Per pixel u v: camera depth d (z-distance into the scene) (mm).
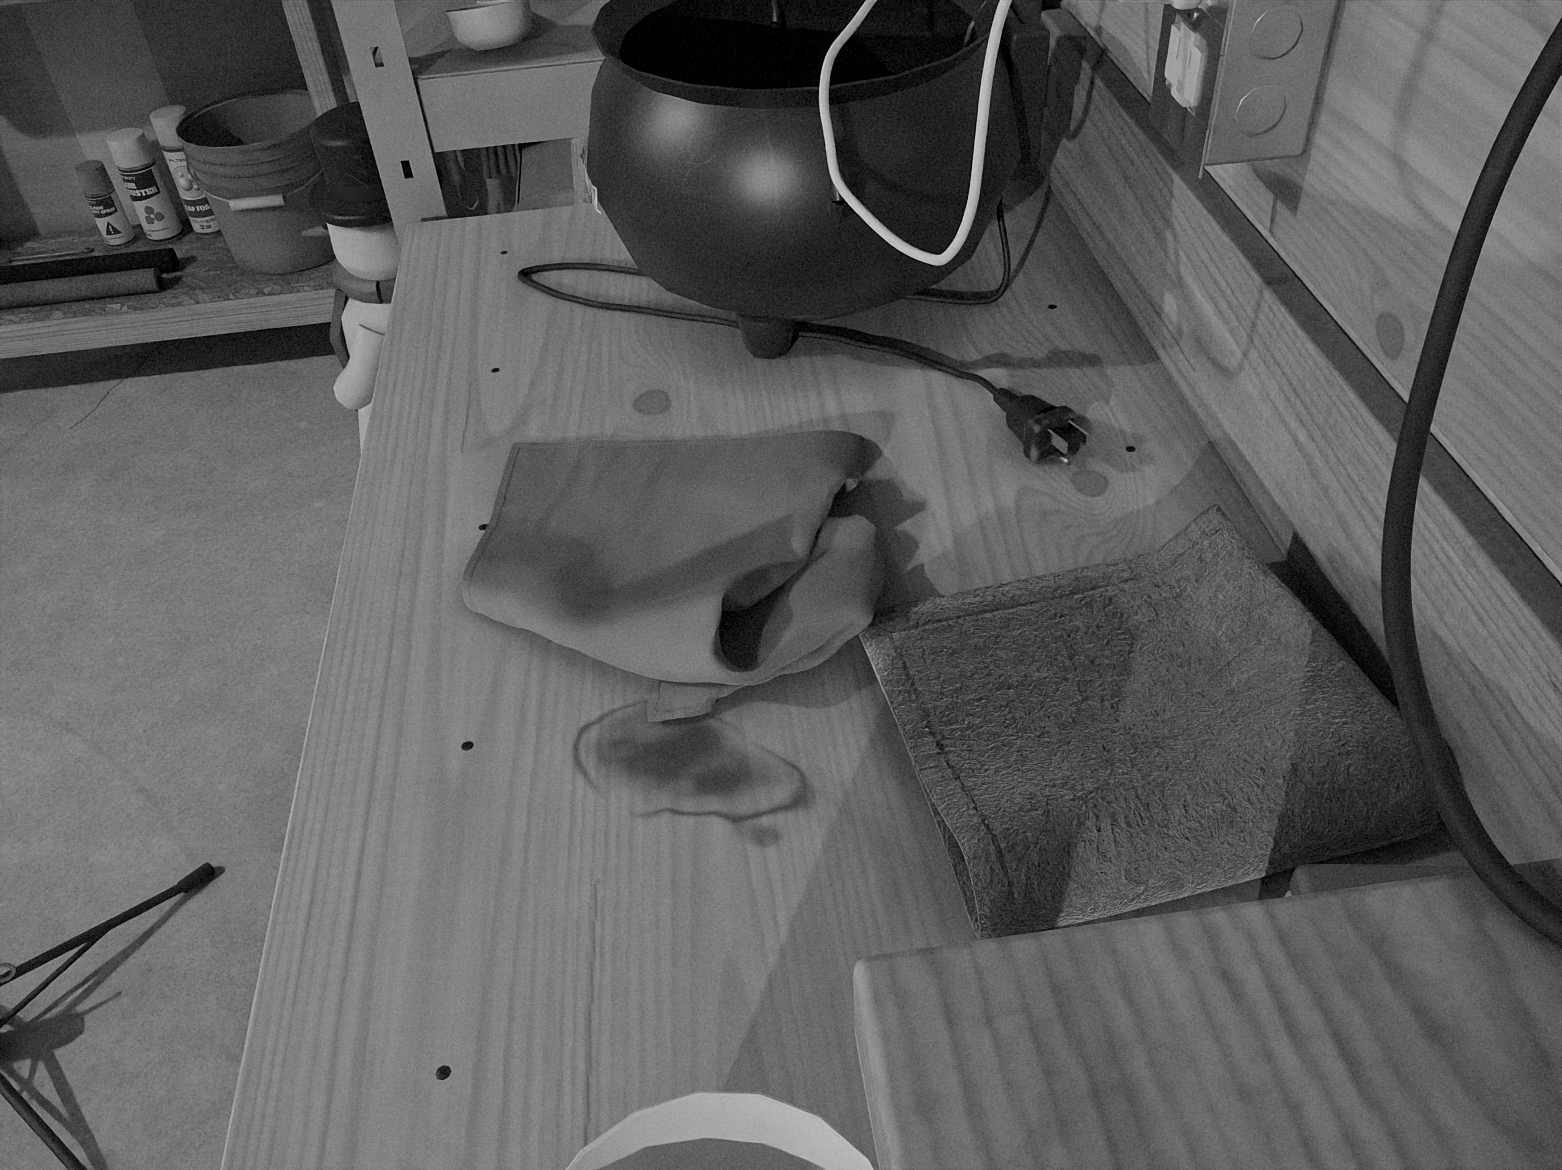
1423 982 151
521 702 548
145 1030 1397
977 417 682
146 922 1500
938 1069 146
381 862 491
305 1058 433
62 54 2198
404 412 716
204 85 2262
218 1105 1329
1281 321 561
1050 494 631
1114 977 153
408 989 450
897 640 542
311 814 510
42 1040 1395
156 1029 1398
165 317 2216
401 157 872
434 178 885
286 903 479
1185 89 520
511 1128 411
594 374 733
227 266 2266
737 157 614
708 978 447
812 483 610
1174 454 649
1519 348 405
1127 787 463
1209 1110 141
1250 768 465
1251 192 577
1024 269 794
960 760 490
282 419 2259
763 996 440
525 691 553
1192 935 157
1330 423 529
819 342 745
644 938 460
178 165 2254
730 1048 427
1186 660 524
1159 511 617
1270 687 500
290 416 2265
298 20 1922
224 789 1643
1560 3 368
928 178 632
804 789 505
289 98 2238
